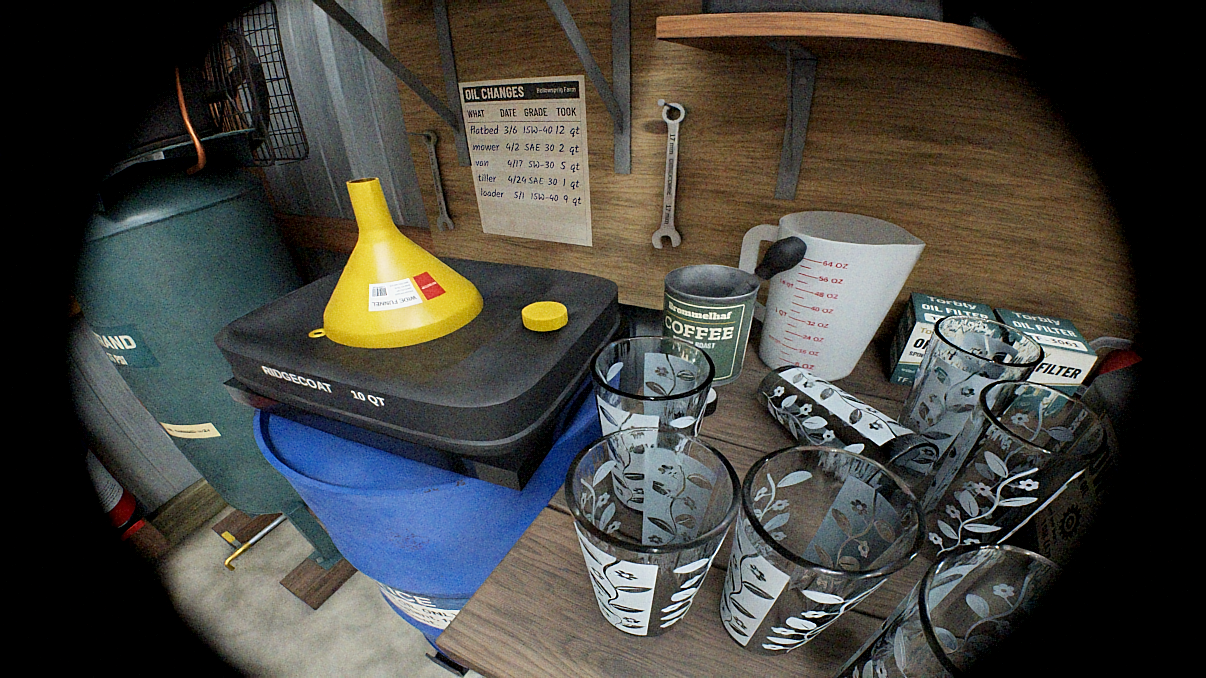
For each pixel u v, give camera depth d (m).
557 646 0.280
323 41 0.779
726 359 0.508
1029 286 0.488
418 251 0.524
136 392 0.741
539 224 0.749
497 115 0.663
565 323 0.493
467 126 0.696
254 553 1.163
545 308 0.495
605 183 0.656
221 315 0.718
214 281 0.692
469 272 0.669
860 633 0.277
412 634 0.987
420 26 0.623
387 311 0.491
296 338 0.515
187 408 0.756
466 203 0.790
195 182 0.647
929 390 0.349
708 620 0.294
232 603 1.016
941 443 0.359
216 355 0.735
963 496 0.274
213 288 0.693
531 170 0.695
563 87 0.596
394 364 0.460
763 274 0.456
